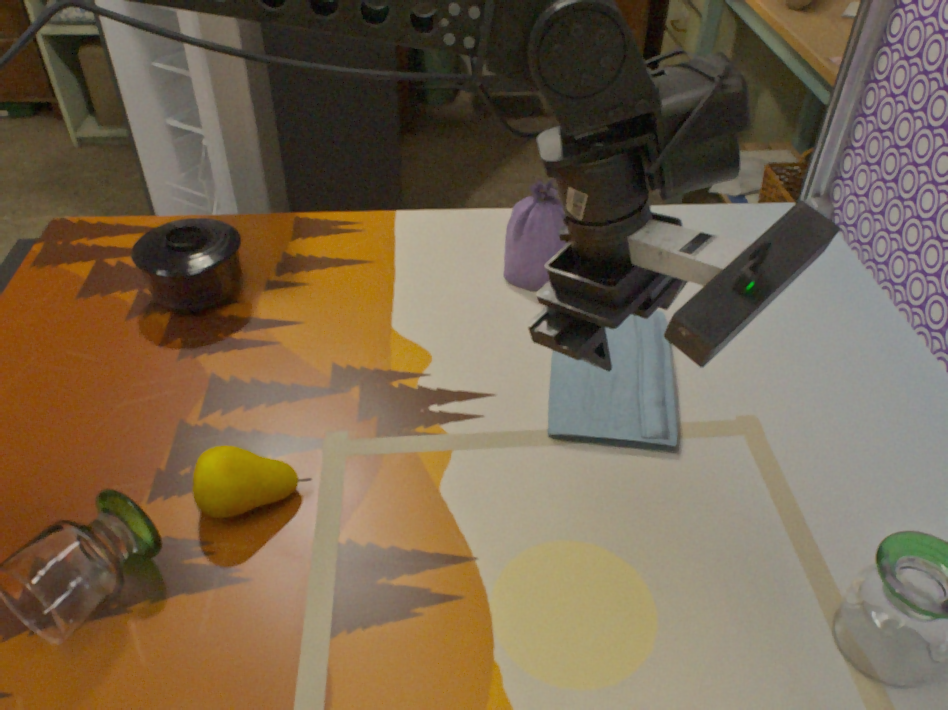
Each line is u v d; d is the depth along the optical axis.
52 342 0.934
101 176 2.801
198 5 0.416
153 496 0.761
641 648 0.648
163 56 2.025
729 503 0.764
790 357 0.932
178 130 2.147
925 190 0.944
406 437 0.824
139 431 0.826
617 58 0.432
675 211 1.187
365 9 0.451
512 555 0.715
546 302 0.555
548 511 0.754
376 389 0.880
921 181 0.951
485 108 3.294
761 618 0.670
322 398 0.868
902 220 0.991
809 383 0.898
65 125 3.113
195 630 0.655
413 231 1.133
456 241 1.115
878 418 0.856
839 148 1.122
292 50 1.720
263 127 1.356
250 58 0.424
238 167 1.241
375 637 0.652
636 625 0.664
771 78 2.538
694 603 0.680
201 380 0.887
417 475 0.786
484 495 0.767
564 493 0.771
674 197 2.645
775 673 0.633
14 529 0.729
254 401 0.863
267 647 0.644
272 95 1.714
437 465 0.796
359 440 0.820
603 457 0.807
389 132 2.154
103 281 1.029
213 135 1.237
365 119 2.038
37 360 0.909
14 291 1.010
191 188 2.258
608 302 0.524
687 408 0.864
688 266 0.481
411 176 2.833
